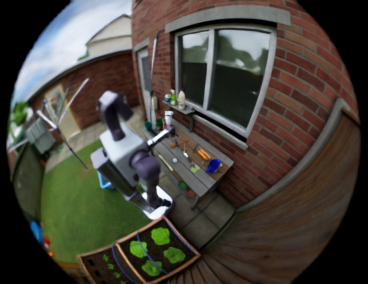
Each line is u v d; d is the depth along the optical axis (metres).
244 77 1.687
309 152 0.357
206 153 1.069
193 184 0.857
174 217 1.275
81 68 1.798
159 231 0.810
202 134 1.304
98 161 0.409
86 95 2.453
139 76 2.257
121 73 2.965
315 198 0.151
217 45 0.745
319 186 0.162
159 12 0.706
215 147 1.213
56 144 2.092
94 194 1.351
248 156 0.880
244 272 0.160
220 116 1.093
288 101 0.425
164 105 1.757
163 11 0.664
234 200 1.316
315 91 0.227
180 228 1.150
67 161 1.772
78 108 2.427
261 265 0.136
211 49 0.731
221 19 0.425
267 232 0.330
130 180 0.507
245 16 0.288
